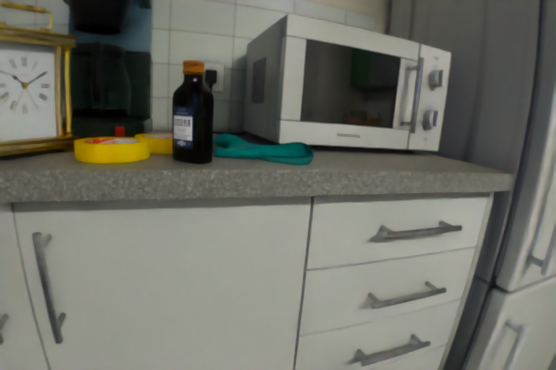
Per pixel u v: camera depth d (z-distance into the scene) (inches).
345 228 21.58
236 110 39.47
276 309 21.48
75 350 17.45
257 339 21.66
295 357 23.57
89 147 15.44
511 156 26.30
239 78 38.53
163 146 19.48
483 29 28.00
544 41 22.14
